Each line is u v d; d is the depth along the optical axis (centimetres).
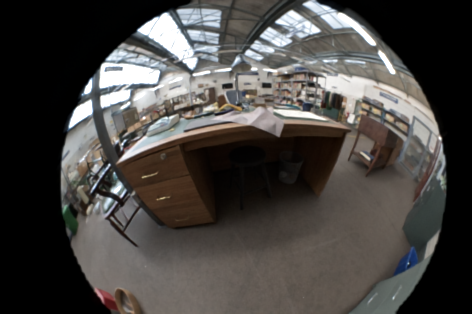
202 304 44.2
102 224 65.2
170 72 647.5
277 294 52.5
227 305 46.3
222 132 45.7
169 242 77.0
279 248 78.2
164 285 48.0
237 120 49.7
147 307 24.8
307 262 67.7
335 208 100.9
